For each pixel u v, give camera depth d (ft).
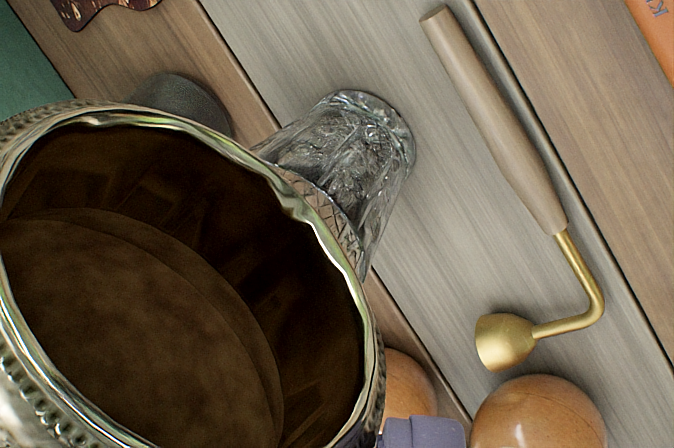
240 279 0.599
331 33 1.769
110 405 0.691
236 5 1.826
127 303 0.672
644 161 1.638
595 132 1.648
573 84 1.615
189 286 0.650
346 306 0.548
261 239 0.581
